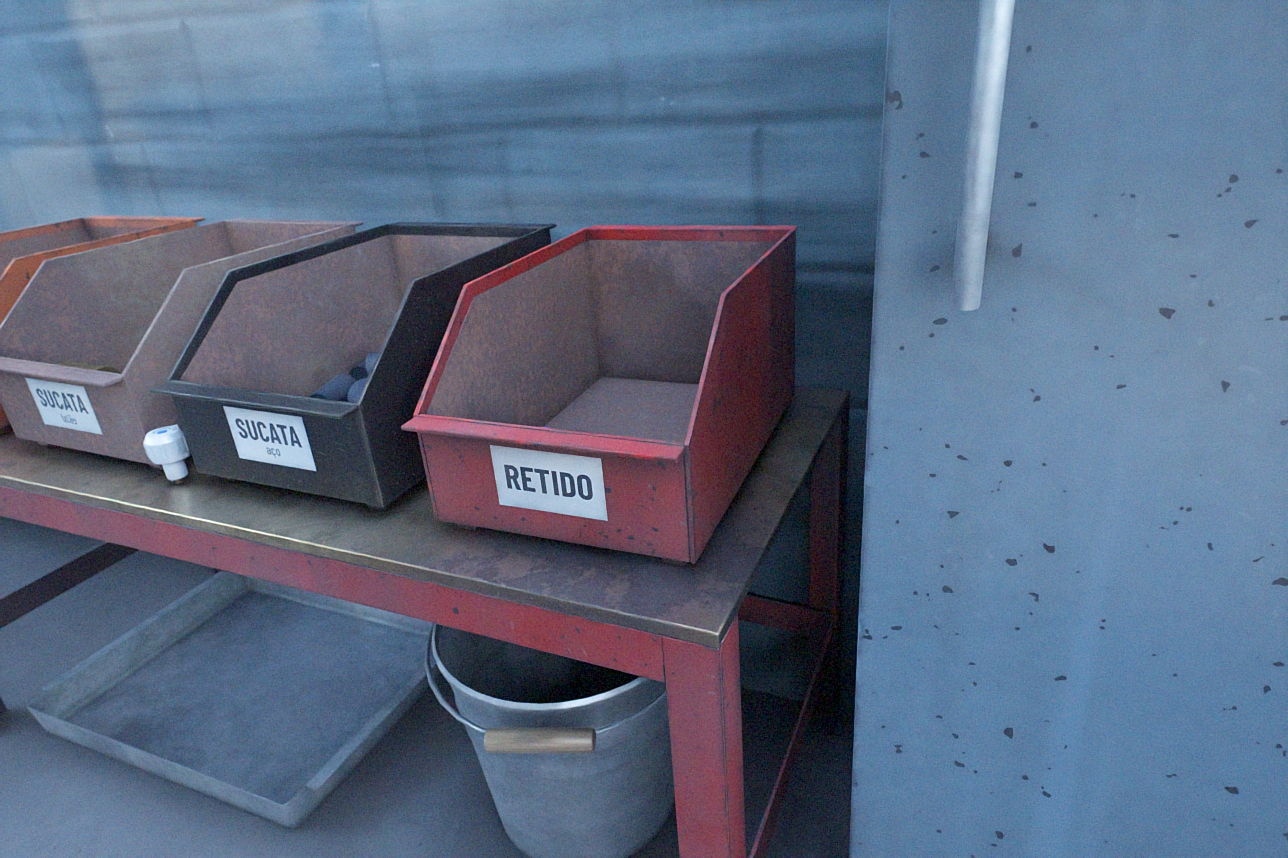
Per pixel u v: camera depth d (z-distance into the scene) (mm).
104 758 1071
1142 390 372
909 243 387
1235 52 312
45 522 815
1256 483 369
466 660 910
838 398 835
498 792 850
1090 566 416
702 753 561
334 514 690
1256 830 438
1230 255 338
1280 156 319
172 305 773
